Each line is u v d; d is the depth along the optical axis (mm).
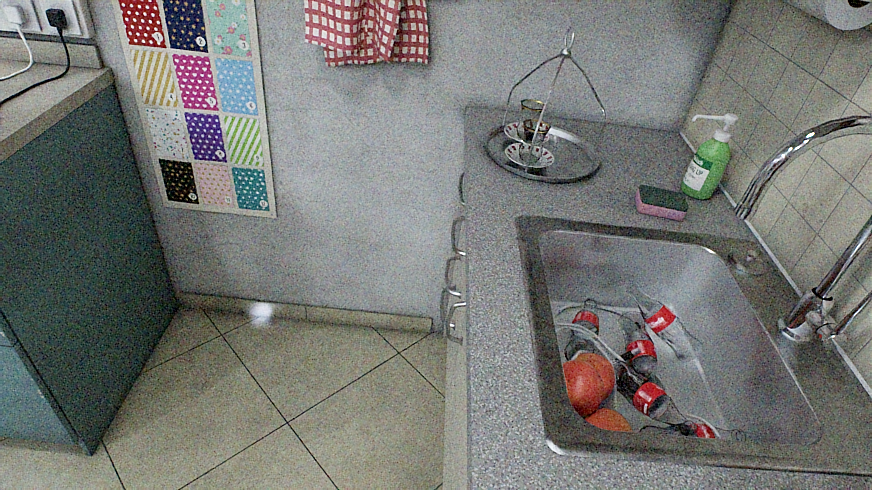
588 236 965
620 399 882
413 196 1557
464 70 1311
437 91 1349
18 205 1066
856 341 758
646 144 1304
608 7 1202
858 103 798
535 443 610
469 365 703
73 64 1312
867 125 579
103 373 1443
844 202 809
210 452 1472
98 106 1298
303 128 1429
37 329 1160
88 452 1409
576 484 575
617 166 1191
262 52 1299
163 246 1718
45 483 1347
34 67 1288
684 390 911
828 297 747
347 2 1116
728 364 881
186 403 1586
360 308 1869
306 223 1636
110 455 1430
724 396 877
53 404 1243
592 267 1006
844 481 609
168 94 1368
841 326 710
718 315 930
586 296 1048
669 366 952
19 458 1389
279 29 1262
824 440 651
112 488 1360
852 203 793
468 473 601
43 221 1146
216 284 1820
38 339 1167
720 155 1045
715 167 1058
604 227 981
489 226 948
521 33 1248
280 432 1547
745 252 955
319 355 1789
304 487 1425
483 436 610
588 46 1261
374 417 1622
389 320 1889
